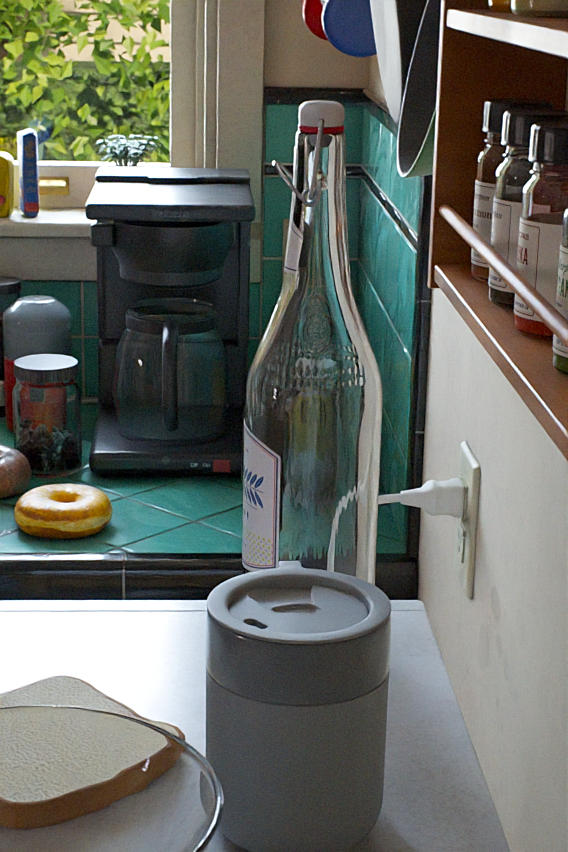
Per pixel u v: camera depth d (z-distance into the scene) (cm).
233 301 192.7
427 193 145.2
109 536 161.8
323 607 70.1
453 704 85.1
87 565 153.4
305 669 66.1
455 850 71.0
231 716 68.0
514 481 108.9
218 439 183.9
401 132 115.1
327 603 70.6
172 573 153.7
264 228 206.6
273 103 201.6
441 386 141.6
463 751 80.0
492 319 81.9
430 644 92.6
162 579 153.8
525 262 77.0
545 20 74.7
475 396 124.3
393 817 73.7
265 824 68.5
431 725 82.7
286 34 200.3
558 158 74.7
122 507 170.4
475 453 124.2
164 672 88.2
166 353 173.0
